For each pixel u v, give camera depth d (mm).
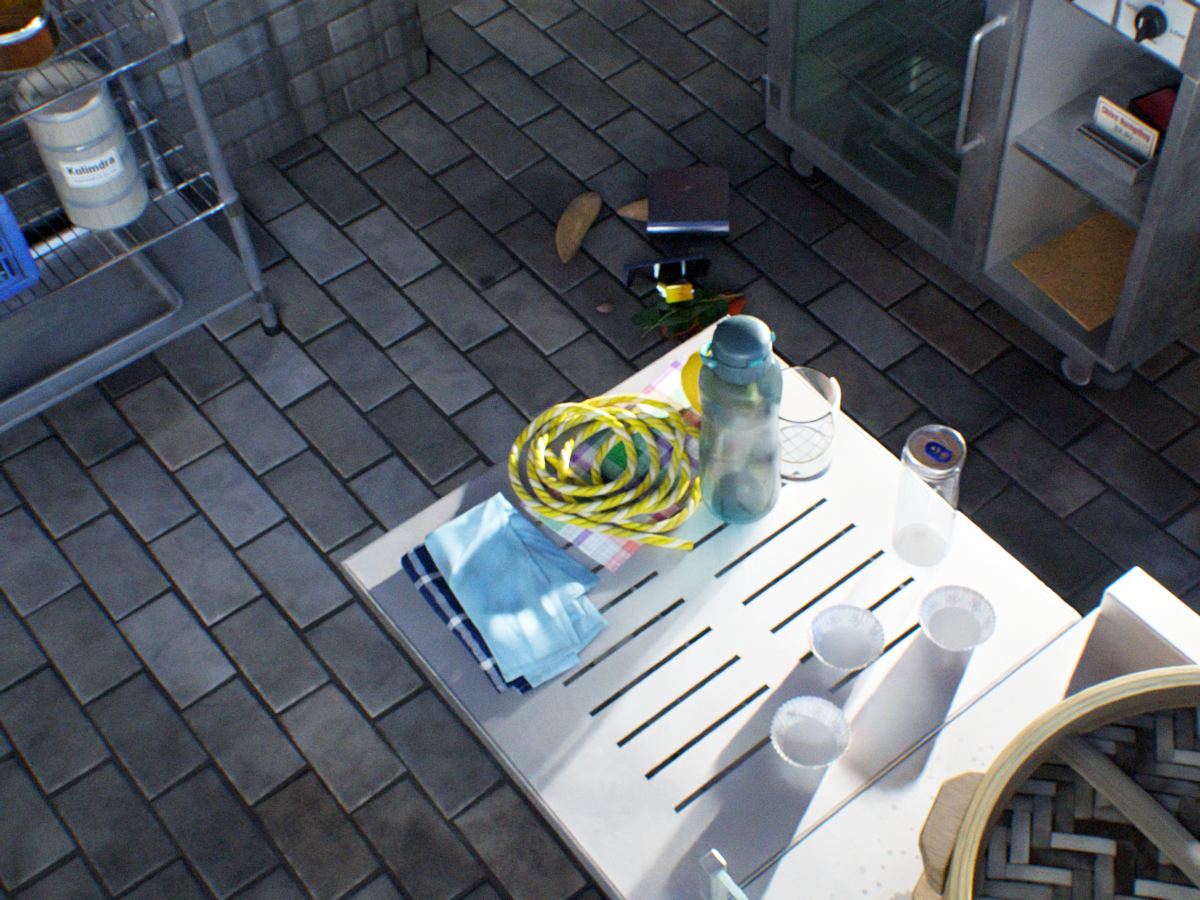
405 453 2893
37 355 2904
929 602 1650
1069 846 1292
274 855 2462
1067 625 1644
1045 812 1313
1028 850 1296
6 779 2559
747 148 3312
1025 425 2864
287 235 3224
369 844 2464
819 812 1537
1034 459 2819
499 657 1632
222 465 2898
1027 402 2894
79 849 2486
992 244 2800
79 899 2438
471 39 3551
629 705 1612
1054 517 2751
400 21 3355
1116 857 1281
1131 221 2507
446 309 3092
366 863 2445
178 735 2586
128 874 2457
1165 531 2725
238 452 2915
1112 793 1310
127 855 2474
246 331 3082
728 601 1677
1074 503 2764
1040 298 2800
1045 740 1331
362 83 3386
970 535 1711
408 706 2594
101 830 2500
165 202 3118
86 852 2482
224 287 2982
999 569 1685
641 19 3563
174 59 2577
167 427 2952
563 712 1611
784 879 1501
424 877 2427
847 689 1612
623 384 1855
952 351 2970
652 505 1738
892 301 3051
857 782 1553
